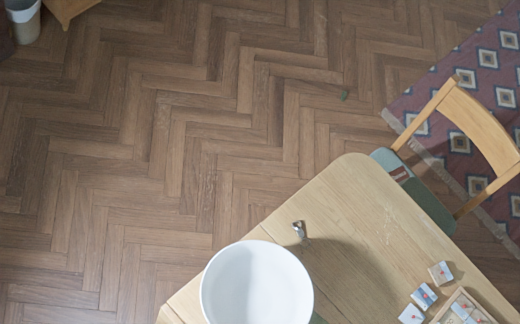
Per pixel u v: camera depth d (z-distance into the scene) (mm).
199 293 1862
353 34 3260
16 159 2683
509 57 3407
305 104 3051
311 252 1974
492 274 2906
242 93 3009
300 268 1867
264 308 1873
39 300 2487
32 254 2549
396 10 3377
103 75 2908
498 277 2906
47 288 2511
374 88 3160
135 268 2611
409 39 3320
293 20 3221
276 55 3123
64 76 2870
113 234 2646
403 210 2088
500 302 2031
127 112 2863
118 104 2869
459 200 3017
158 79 2954
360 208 2061
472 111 2190
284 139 2960
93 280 2559
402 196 2107
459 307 1982
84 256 2588
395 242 2040
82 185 2698
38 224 2599
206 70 3018
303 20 3233
